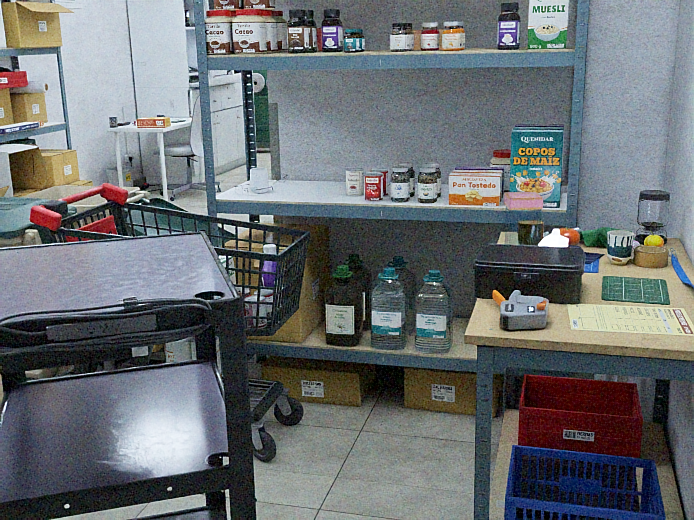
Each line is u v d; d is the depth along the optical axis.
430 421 3.501
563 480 2.481
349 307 3.474
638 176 3.530
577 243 2.838
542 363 2.046
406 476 3.073
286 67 3.257
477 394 2.106
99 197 4.395
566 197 3.359
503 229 3.736
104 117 8.493
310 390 3.681
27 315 1.660
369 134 3.778
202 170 8.977
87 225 3.285
